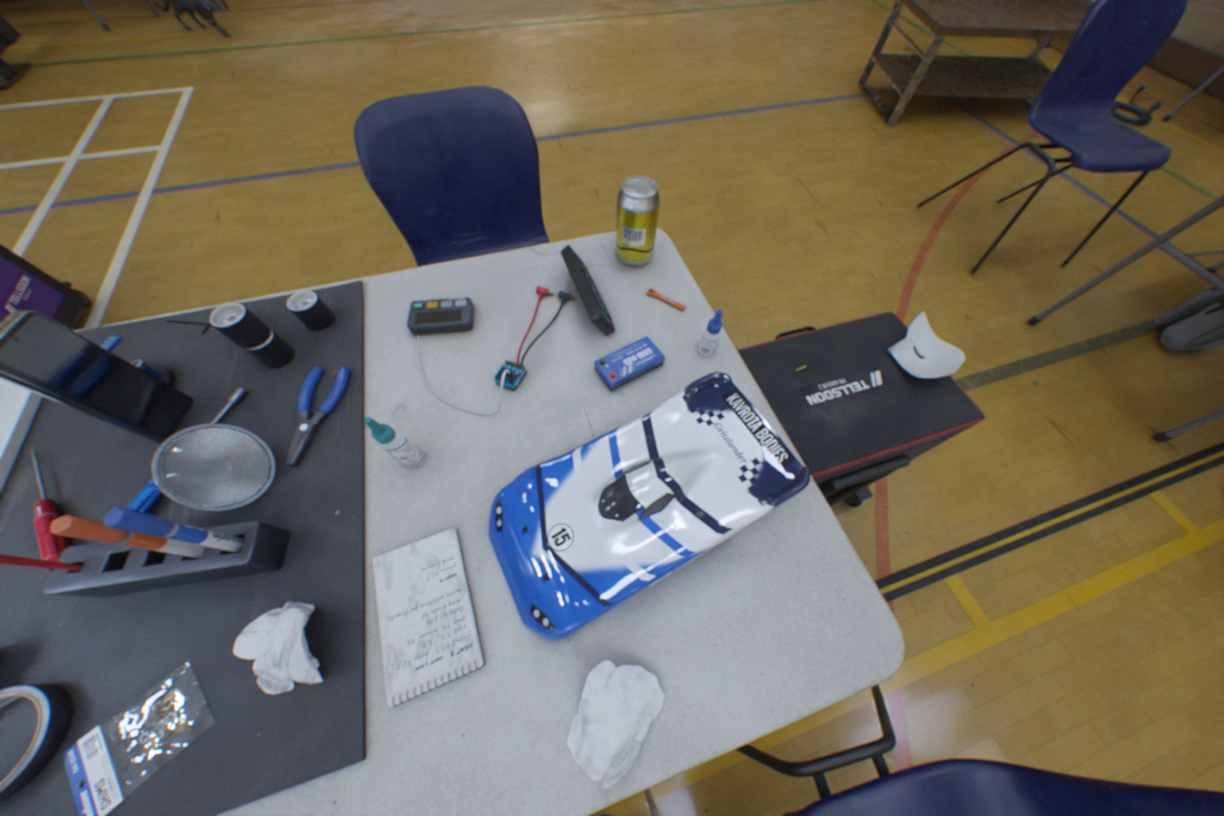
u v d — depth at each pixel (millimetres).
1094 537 1199
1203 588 1135
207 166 1999
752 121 2387
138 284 1592
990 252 1684
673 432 430
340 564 397
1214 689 1014
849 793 542
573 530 382
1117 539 1198
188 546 349
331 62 2609
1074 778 488
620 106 2430
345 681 350
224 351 521
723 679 362
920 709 975
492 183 932
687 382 523
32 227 1737
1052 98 1512
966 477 1283
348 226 1804
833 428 777
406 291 589
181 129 2160
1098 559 1167
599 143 2214
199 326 540
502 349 541
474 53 2740
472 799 317
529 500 396
